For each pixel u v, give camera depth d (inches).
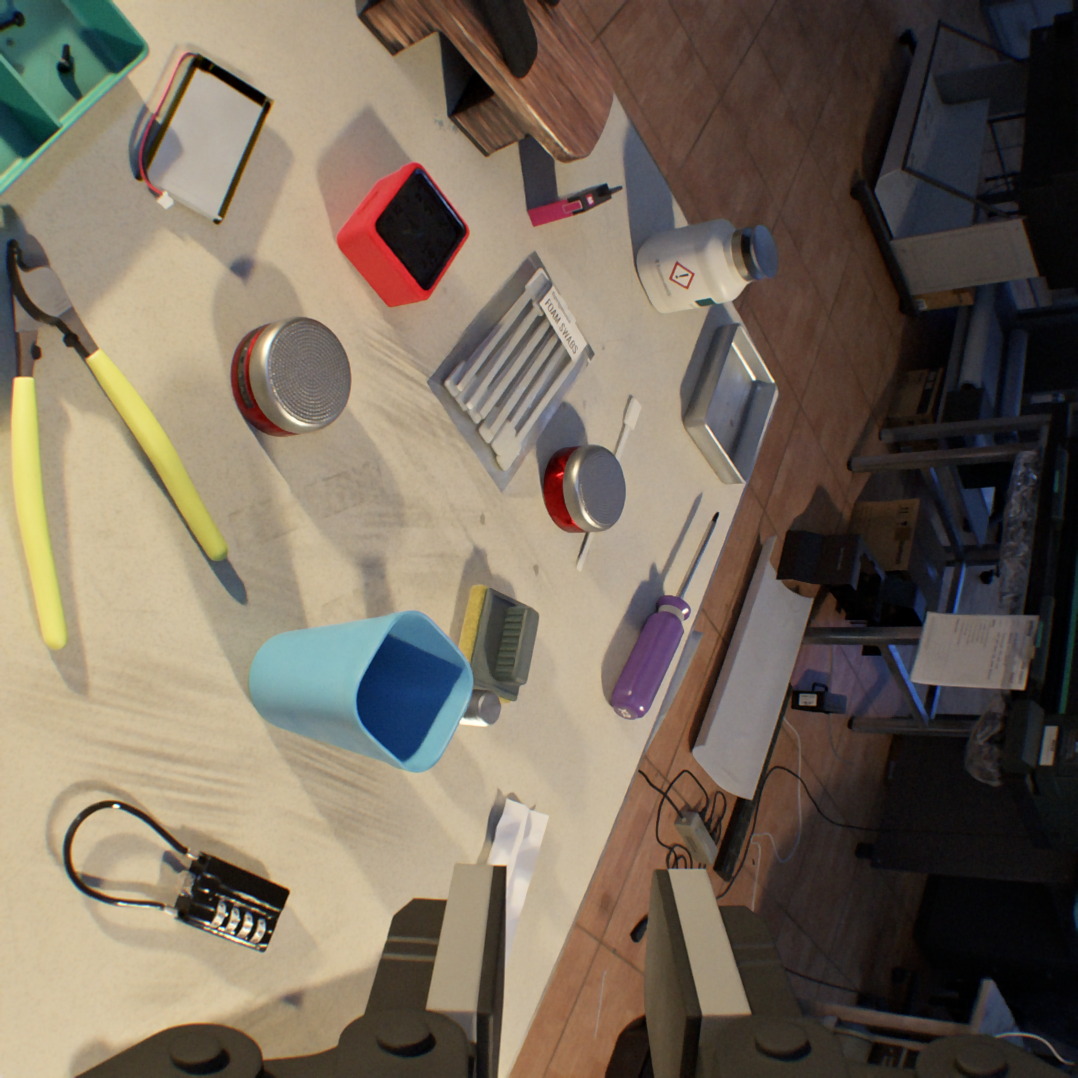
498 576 25.77
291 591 20.78
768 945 4.57
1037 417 118.83
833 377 121.59
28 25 15.91
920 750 127.28
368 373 22.66
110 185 17.64
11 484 16.11
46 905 16.01
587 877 28.10
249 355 19.36
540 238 27.65
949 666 94.92
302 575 21.03
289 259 20.99
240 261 20.01
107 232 17.61
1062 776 82.56
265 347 19.18
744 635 100.83
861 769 124.38
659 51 94.21
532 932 26.15
